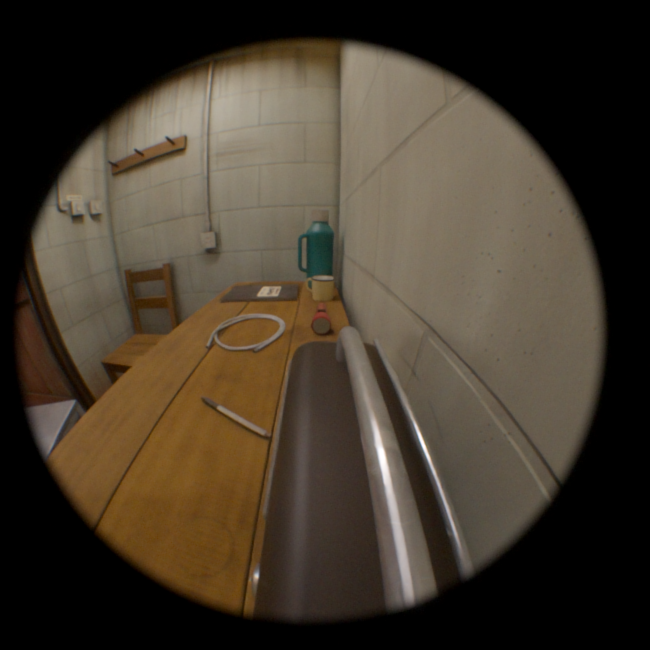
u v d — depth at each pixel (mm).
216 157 802
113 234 955
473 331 129
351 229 639
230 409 298
